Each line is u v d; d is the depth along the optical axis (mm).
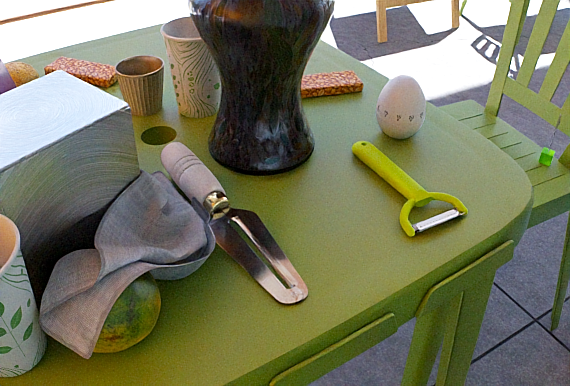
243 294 477
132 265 412
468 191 600
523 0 1171
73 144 404
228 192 586
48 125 407
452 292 533
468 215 570
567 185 1079
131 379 407
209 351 431
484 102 2275
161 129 693
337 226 549
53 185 404
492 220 563
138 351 426
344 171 621
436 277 510
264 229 529
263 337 442
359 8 3102
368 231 545
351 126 697
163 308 461
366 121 708
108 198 455
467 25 2978
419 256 519
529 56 1188
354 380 1231
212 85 680
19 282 361
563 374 1242
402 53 2626
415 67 2508
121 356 421
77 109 426
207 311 461
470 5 3255
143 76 662
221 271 497
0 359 379
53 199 409
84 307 387
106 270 389
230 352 430
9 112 421
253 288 483
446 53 2654
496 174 629
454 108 1306
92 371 409
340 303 472
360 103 744
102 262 389
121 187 463
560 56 1122
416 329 1092
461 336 732
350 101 747
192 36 698
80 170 420
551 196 1049
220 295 475
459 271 525
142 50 864
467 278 537
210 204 536
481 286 688
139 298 402
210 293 477
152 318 414
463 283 538
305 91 742
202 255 507
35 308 395
